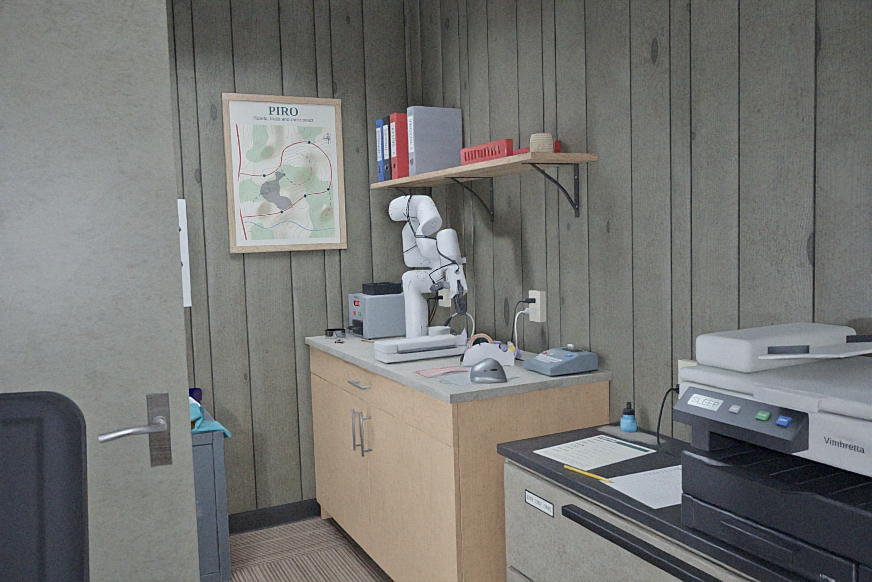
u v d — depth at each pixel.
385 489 2.766
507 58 2.929
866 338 1.522
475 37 3.141
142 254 1.457
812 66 1.750
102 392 1.434
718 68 1.999
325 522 3.570
